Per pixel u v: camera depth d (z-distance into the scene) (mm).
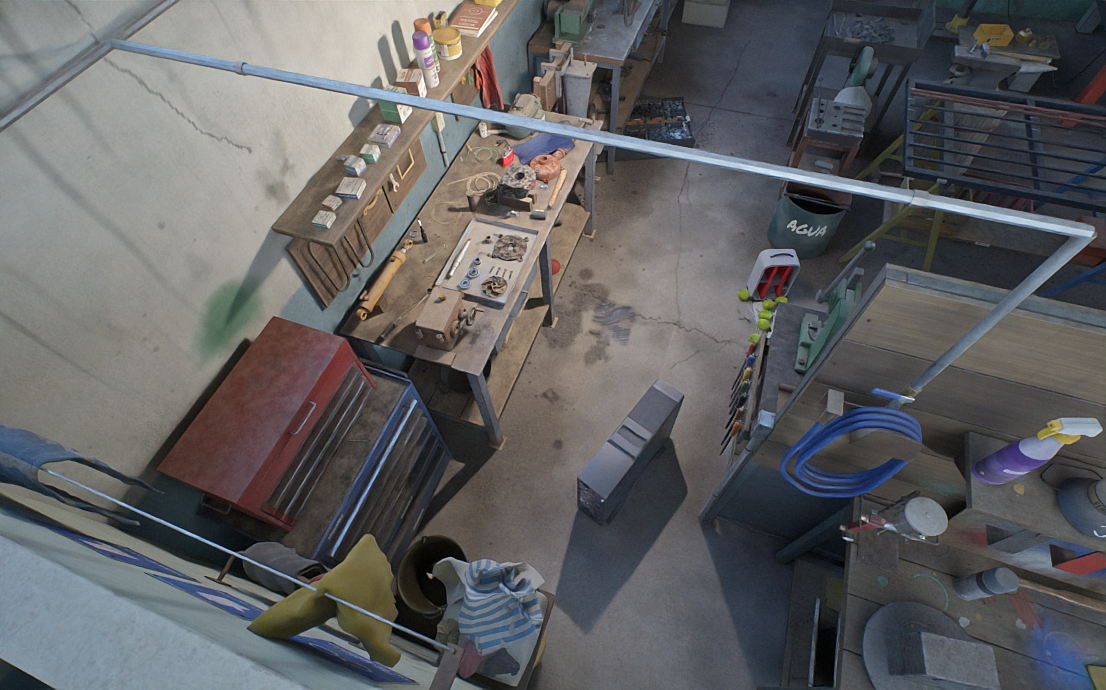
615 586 2538
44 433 1345
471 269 2473
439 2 2439
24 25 1098
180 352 1652
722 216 3759
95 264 1351
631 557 2602
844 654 1605
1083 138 3998
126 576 792
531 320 3101
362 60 2065
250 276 1832
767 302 3251
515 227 2598
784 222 3382
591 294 3454
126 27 1244
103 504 1547
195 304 1657
